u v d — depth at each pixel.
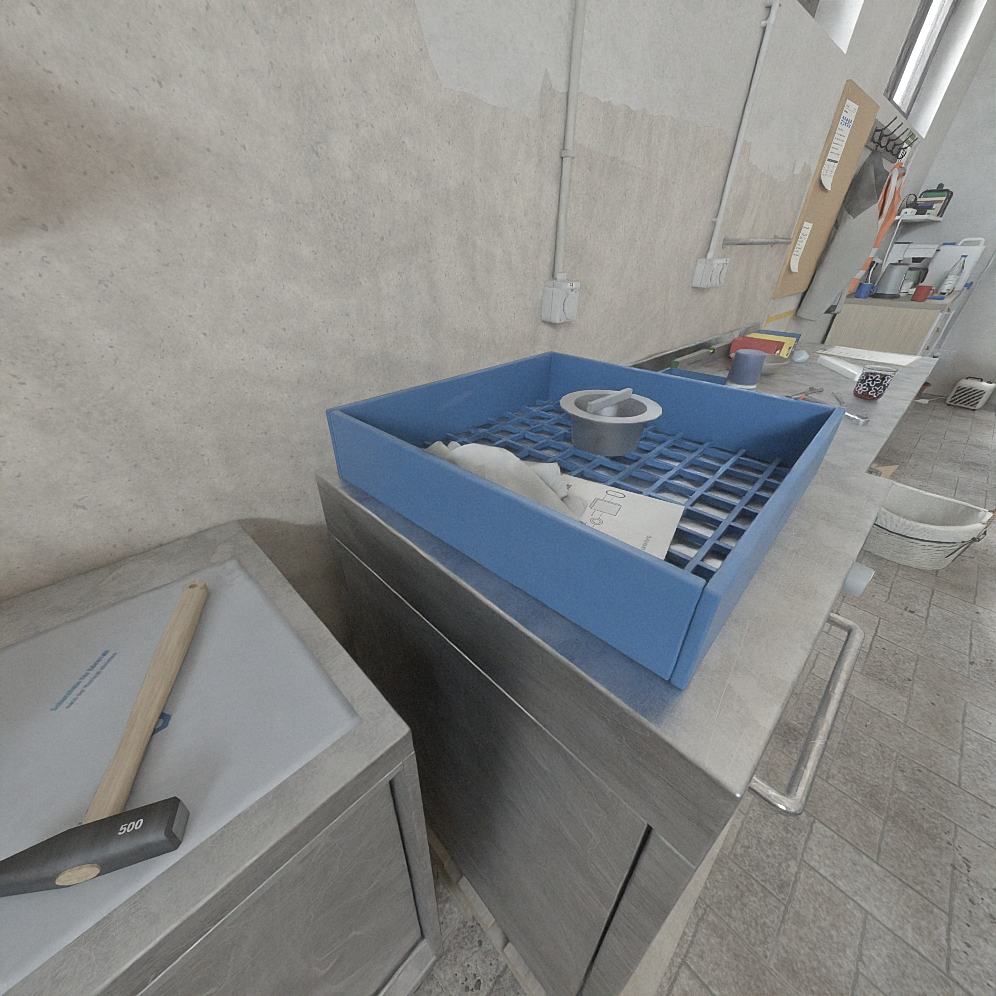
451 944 0.905
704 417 0.709
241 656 0.484
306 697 0.443
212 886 0.318
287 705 0.435
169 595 0.564
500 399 0.795
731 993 0.860
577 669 0.344
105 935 0.298
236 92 0.537
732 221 1.592
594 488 0.562
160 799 0.364
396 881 0.616
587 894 0.477
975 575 1.935
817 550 0.483
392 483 0.511
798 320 2.763
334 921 0.533
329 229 0.664
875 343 3.234
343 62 0.600
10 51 0.423
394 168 0.696
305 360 0.712
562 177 0.937
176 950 0.311
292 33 0.554
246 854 0.334
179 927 0.304
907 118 3.126
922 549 1.930
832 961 0.902
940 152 3.677
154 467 0.624
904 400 1.308
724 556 0.471
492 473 0.512
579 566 0.351
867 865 1.036
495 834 0.628
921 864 1.043
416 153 0.712
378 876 0.570
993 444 3.178
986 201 3.603
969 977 0.894
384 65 0.635
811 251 2.331
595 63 0.897
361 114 0.637
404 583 0.534
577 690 0.351
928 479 2.702
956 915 0.970
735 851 1.049
